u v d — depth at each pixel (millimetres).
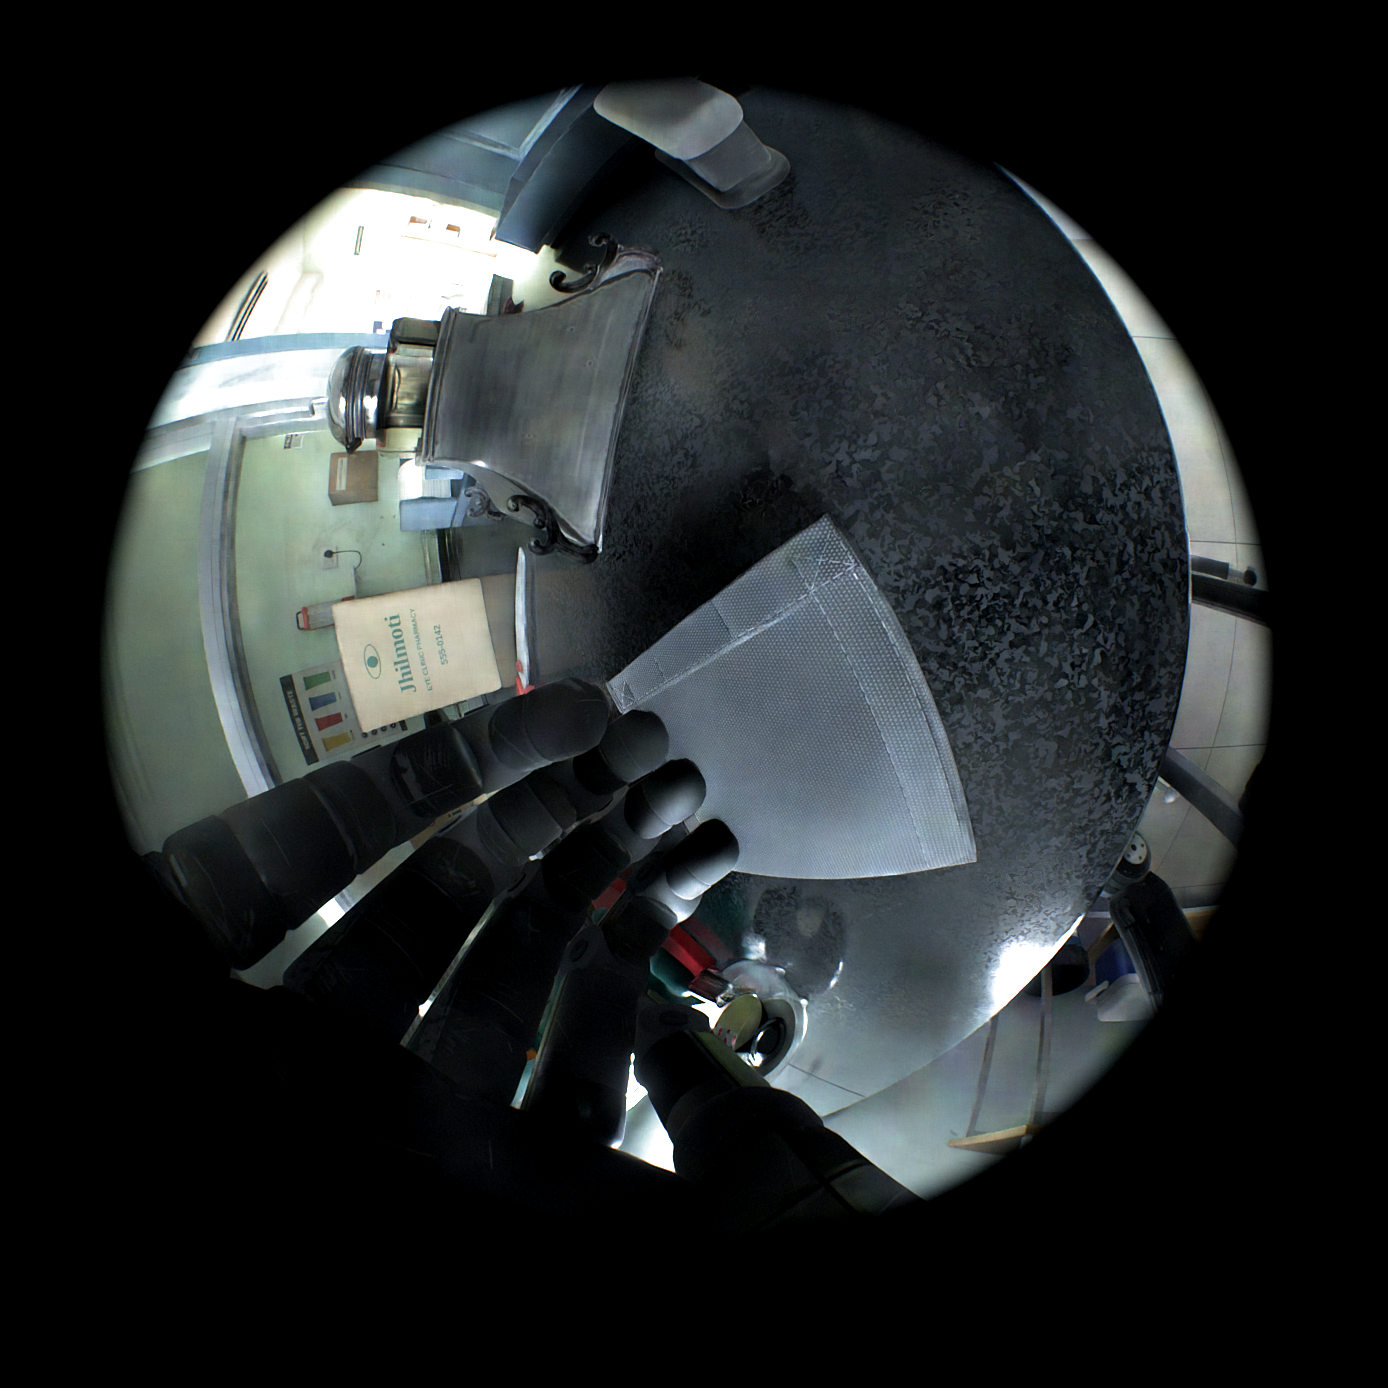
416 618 248
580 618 163
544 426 101
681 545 105
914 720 60
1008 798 52
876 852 69
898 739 62
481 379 79
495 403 89
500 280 157
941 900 66
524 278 132
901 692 61
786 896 113
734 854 64
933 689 63
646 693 118
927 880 70
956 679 59
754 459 79
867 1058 96
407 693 243
